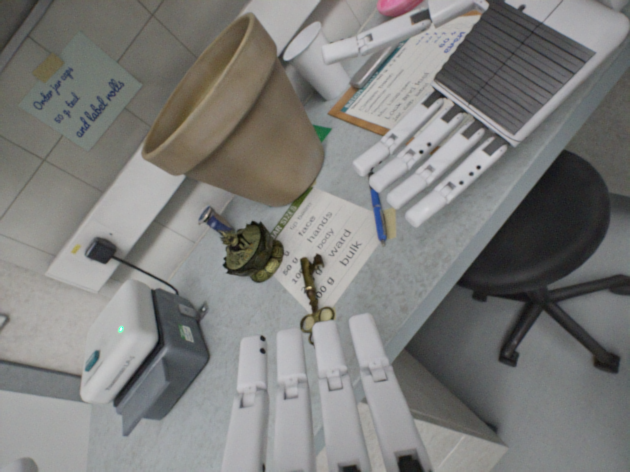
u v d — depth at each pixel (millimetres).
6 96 482
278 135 436
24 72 481
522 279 540
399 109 465
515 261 554
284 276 460
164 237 677
